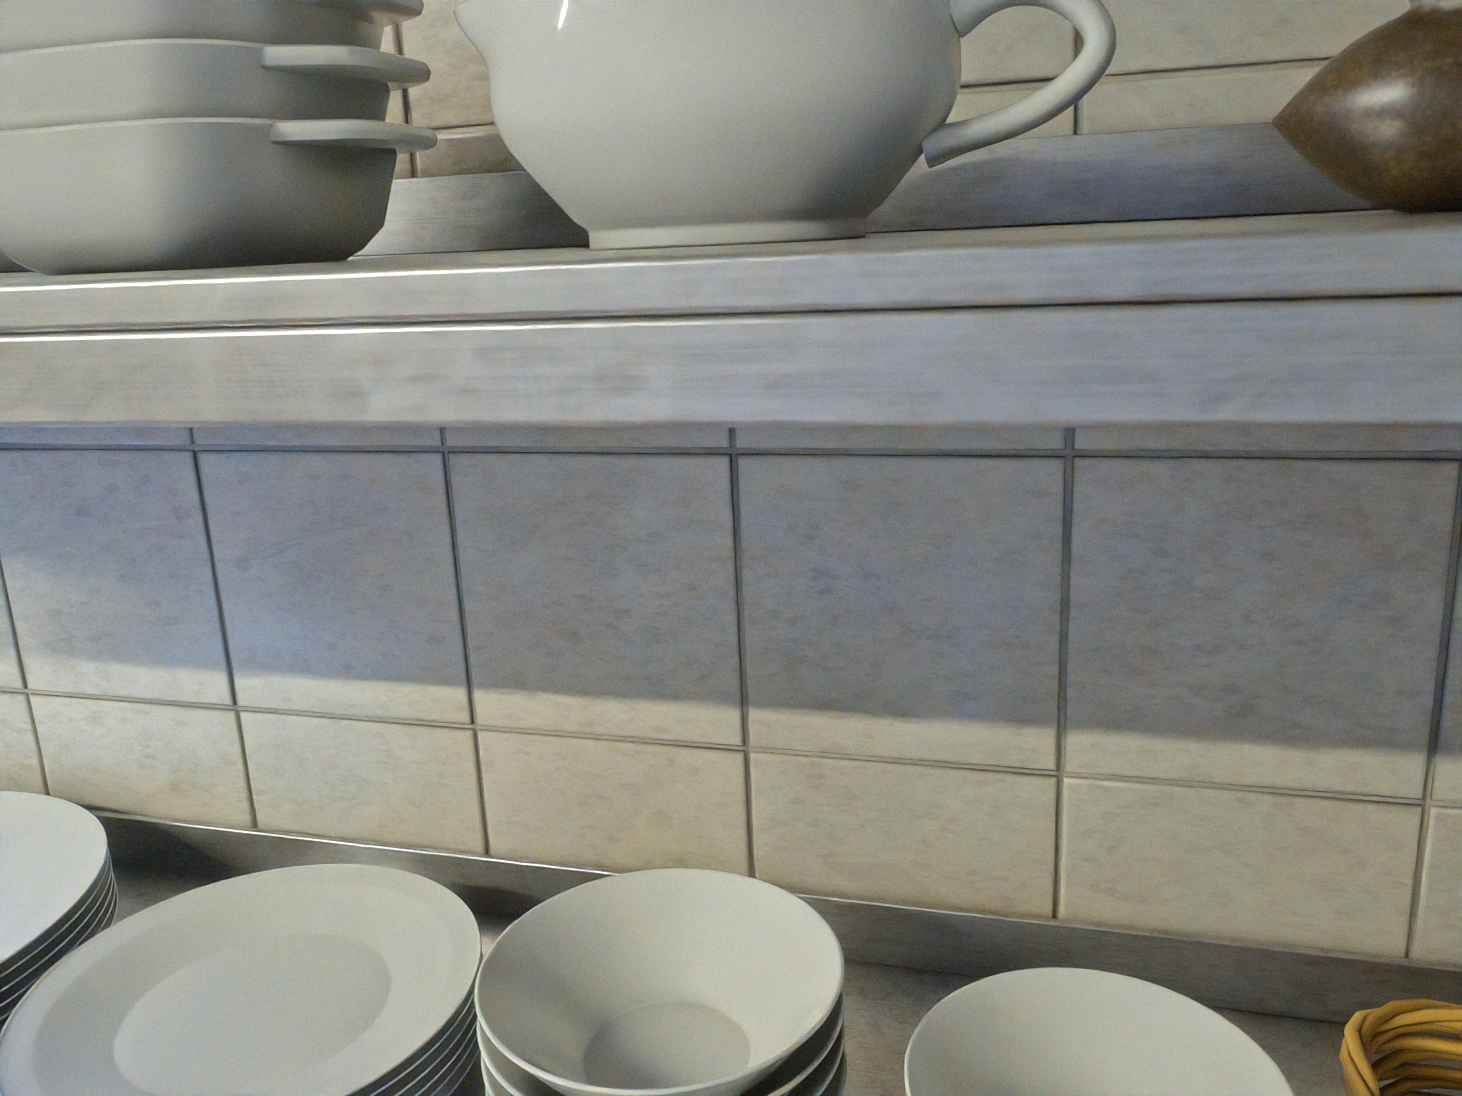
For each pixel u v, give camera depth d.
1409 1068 0.451
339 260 0.445
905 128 0.332
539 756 0.636
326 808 0.686
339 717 0.670
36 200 0.380
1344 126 0.304
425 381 0.259
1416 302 0.203
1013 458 0.526
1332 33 0.451
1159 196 0.476
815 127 0.322
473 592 0.621
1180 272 0.212
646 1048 0.465
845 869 0.602
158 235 0.376
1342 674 0.510
